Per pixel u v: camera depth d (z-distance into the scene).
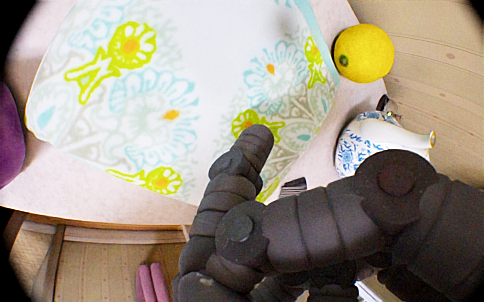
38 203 0.077
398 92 0.329
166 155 0.094
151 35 0.060
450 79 0.160
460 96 0.168
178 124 0.091
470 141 0.237
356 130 0.229
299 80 0.128
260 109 0.122
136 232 0.990
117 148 0.076
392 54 0.136
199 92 0.089
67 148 0.058
